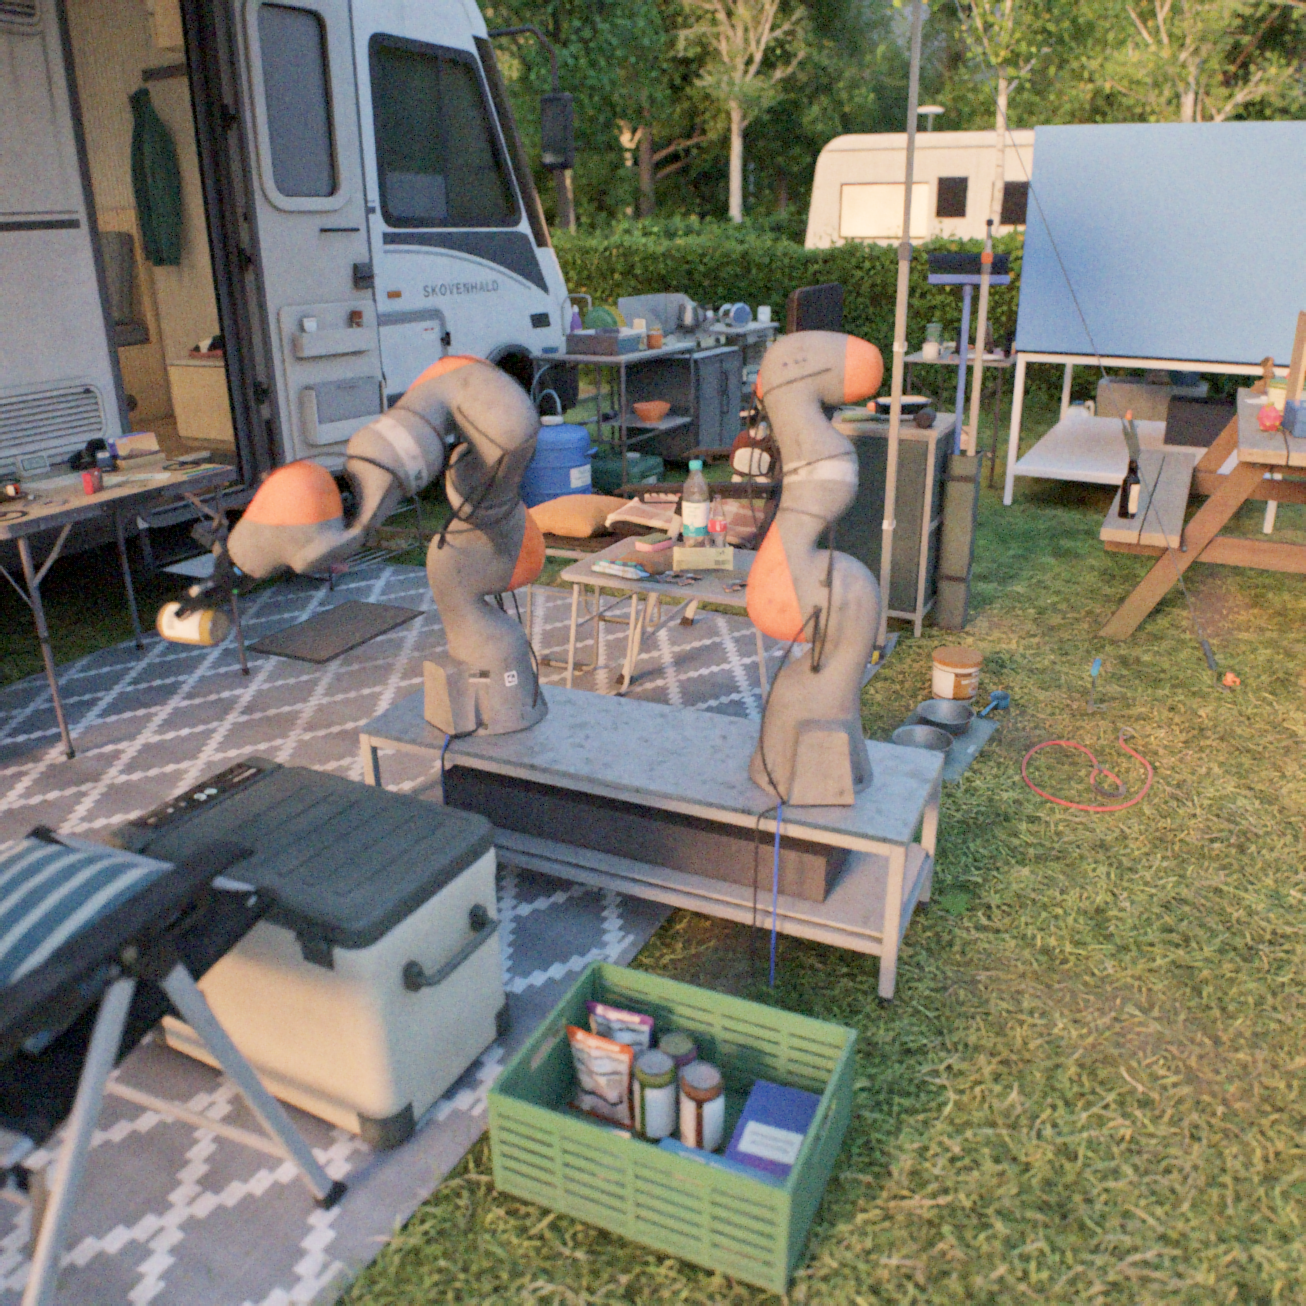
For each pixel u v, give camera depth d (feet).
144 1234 5.022
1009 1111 5.753
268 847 5.675
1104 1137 5.568
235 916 4.731
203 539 5.784
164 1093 5.899
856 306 28.556
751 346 23.914
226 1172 5.388
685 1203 4.786
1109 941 7.153
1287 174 14.955
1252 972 6.796
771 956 6.670
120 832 5.818
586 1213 5.096
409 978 5.348
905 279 10.493
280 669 11.830
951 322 27.598
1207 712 10.525
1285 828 8.464
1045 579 14.672
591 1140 4.893
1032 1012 6.501
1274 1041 6.201
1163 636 12.569
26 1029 3.373
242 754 9.868
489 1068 6.107
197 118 12.474
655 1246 4.972
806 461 6.312
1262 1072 5.942
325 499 5.512
